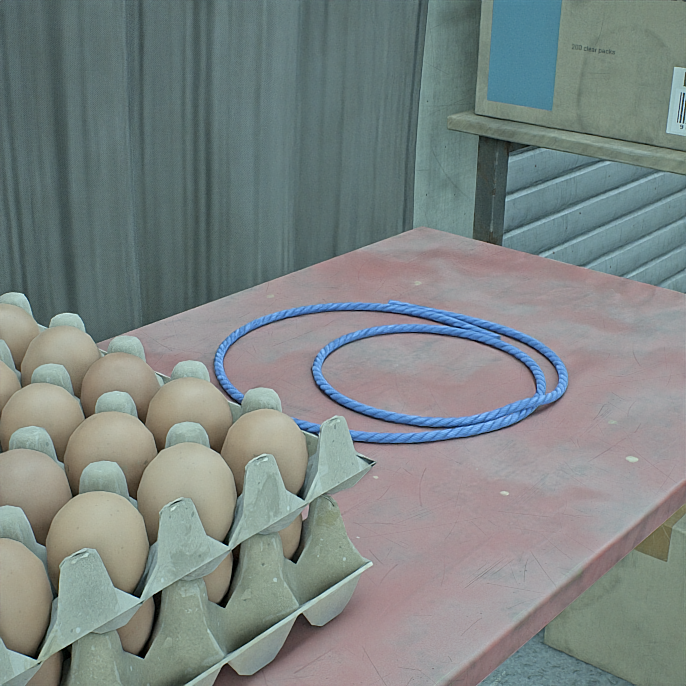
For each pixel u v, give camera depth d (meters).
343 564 0.583
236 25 1.149
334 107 1.361
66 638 0.432
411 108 1.419
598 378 0.846
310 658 0.548
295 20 1.184
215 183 1.209
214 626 0.525
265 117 1.194
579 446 0.749
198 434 0.525
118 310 1.129
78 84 1.038
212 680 0.510
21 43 1.011
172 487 0.484
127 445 0.514
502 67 1.439
